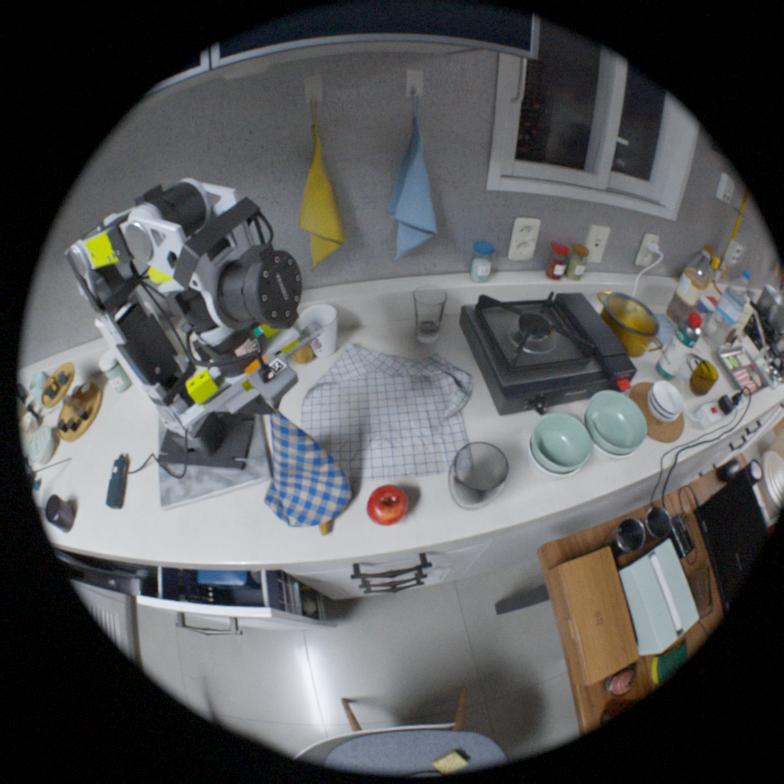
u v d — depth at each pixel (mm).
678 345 687
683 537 547
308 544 519
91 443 597
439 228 760
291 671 917
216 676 835
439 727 507
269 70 399
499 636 1042
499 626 1070
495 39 218
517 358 658
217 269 251
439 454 636
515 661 964
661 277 969
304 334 408
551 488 590
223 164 527
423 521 554
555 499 576
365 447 640
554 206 748
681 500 636
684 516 606
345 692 881
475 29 208
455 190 690
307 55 361
